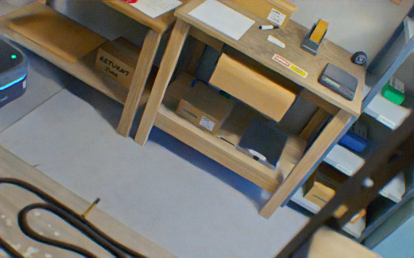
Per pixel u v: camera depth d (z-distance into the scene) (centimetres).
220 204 222.1
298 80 169.9
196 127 220.2
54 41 237.8
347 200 46.0
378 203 240.0
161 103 224.1
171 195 214.3
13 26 234.0
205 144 218.0
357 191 44.8
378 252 213.9
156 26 179.2
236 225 215.5
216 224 211.2
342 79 178.0
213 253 197.6
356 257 46.7
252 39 180.4
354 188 40.8
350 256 46.5
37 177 87.6
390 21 197.8
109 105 246.8
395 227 203.1
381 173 42.3
